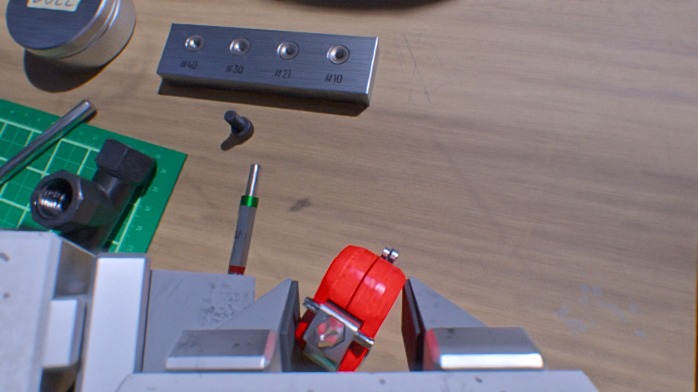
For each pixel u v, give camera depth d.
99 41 0.261
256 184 0.229
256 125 0.246
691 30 0.219
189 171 0.245
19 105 0.277
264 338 0.088
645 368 0.181
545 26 0.233
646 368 0.181
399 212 0.218
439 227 0.213
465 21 0.242
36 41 0.251
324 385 0.071
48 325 0.074
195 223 0.236
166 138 0.254
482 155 0.219
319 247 0.220
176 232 0.236
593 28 0.228
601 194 0.204
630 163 0.206
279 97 0.249
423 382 0.071
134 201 0.243
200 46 0.249
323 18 0.259
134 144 0.254
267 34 0.244
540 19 0.235
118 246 0.237
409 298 0.112
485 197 0.213
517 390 0.069
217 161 0.244
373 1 0.257
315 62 0.233
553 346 0.190
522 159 0.215
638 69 0.218
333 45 0.234
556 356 0.188
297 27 0.261
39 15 0.257
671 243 0.193
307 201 0.228
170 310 0.096
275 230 0.227
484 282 0.202
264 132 0.244
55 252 0.077
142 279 0.088
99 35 0.258
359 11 0.256
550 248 0.201
